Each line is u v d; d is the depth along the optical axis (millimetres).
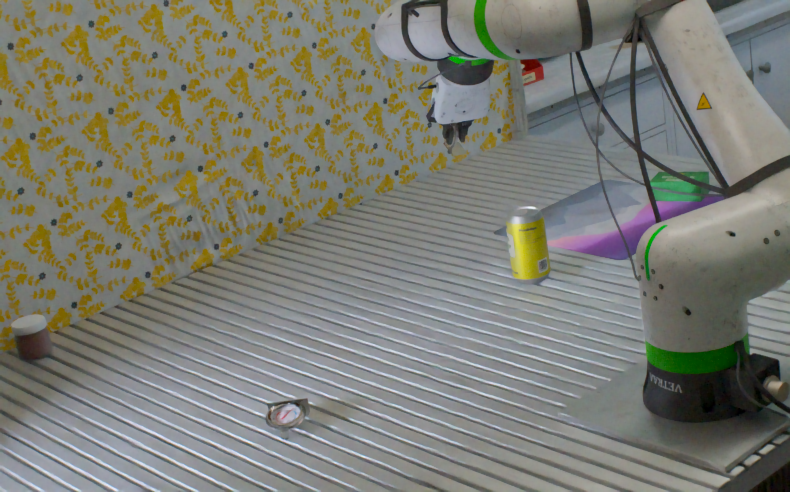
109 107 2538
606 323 2194
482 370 2102
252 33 2720
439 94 2524
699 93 1946
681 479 1723
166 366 2302
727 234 1799
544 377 2048
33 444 2102
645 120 3888
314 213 2889
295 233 2845
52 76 2455
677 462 1762
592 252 2487
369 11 2905
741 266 1791
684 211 2612
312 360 2234
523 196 2843
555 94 3580
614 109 3797
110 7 2509
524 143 3198
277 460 1932
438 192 2967
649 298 1821
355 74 2906
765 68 4166
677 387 1835
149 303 2592
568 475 1774
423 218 2809
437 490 1801
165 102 2614
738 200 1850
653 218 2602
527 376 2059
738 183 1890
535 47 1937
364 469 1870
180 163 2656
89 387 2274
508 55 2017
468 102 2545
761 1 4186
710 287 1778
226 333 2404
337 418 2026
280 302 2495
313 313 2421
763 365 1803
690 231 1789
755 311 2150
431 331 2270
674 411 1841
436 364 2148
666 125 3951
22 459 2064
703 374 1817
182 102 2639
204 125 2679
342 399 2082
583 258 2476
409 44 2251
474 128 3157
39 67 2436
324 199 2901
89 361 2373
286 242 2800
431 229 2739
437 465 1850
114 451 2045
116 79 2539
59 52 2457
